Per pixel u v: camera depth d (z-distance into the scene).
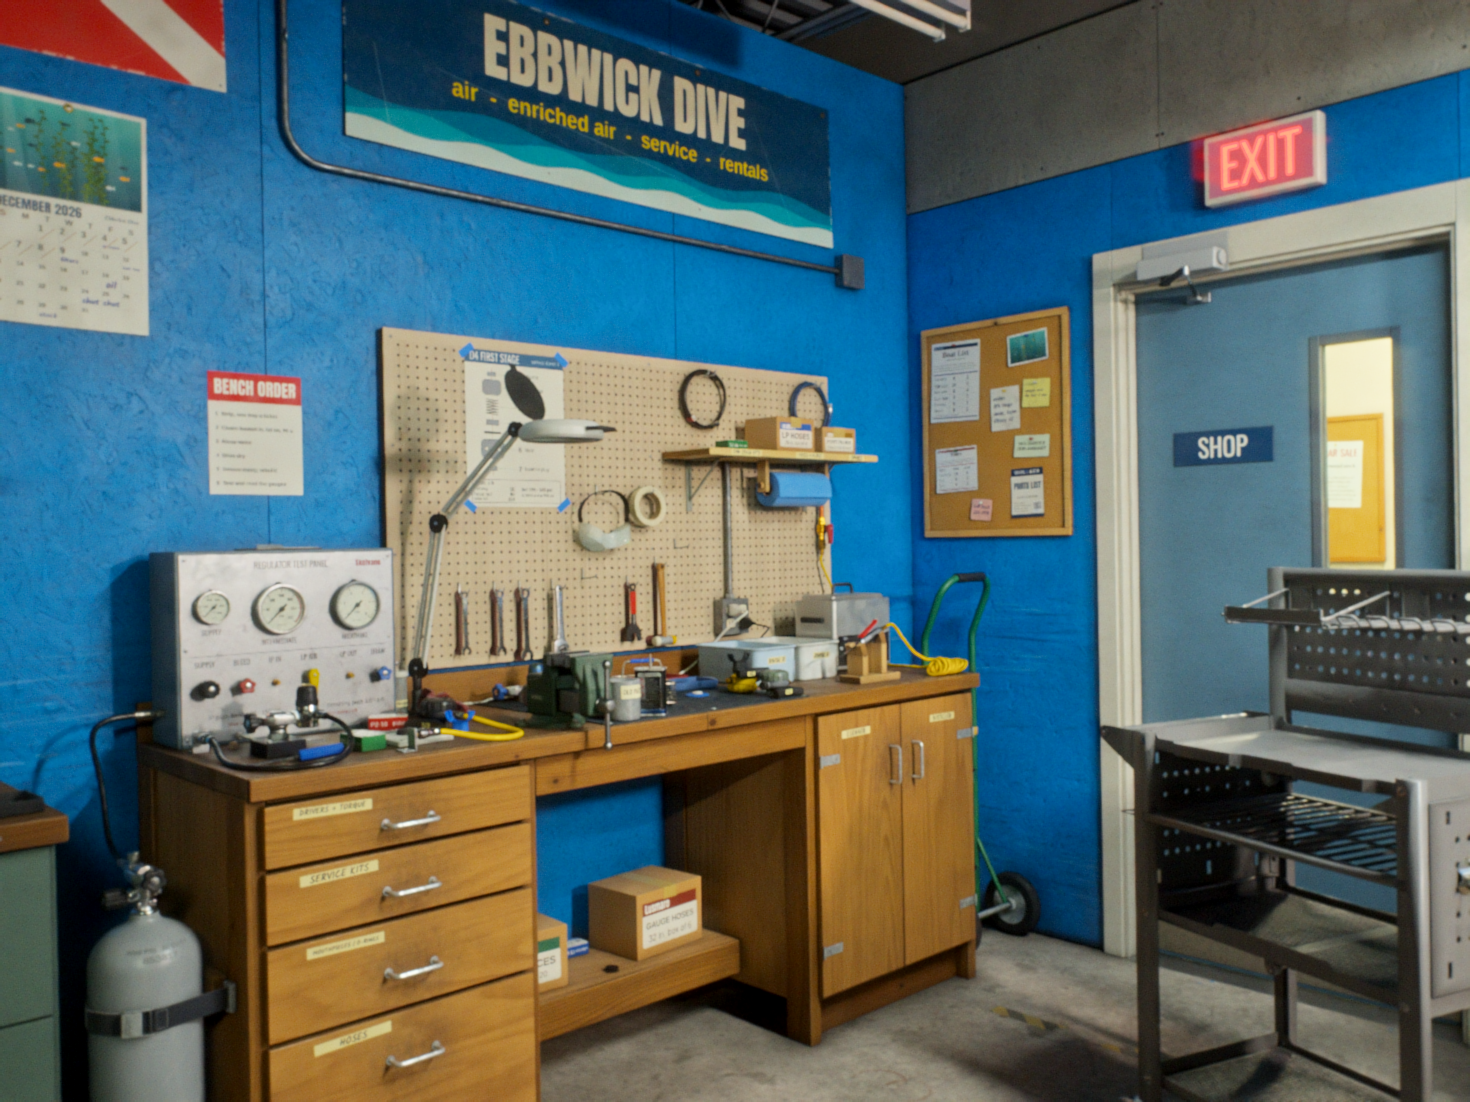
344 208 2.920
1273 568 2.781
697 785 3.475
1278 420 3.496
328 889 2.252
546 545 3.273
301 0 2.853
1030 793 4.027
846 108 4.151
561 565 3.306
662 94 3.592
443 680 3.062
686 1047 3.171
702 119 3.700
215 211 2.714
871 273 4.232
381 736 2.448
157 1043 2.112
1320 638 2.683
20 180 2.450
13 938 1.847
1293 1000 2.769
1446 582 2.408
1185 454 3.696
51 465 2.486
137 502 2.597
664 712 2.823
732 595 3.693
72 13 2.517
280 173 2.815
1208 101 3.551
